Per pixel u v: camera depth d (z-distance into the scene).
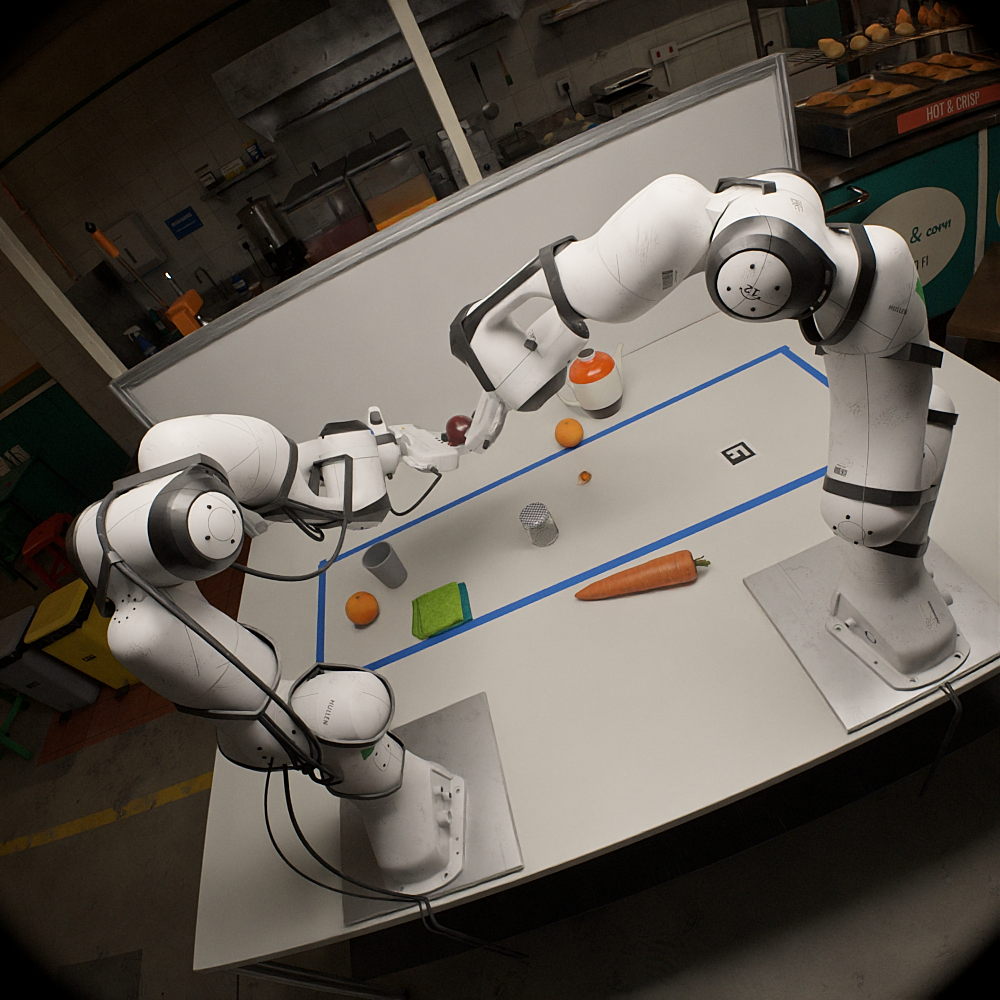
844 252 0.526
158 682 0.567
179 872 1.881
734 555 1.096
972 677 0.778
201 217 3.466
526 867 0.847
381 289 1.459
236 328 1.439
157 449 0.610
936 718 1.179
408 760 0.890
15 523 4.457
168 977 1.604
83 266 3.464
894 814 1.260
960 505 0.972
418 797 0.874
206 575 0.565
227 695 0.612
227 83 2.534
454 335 0.823
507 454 1.601
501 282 1.512
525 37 3.218
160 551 0.531
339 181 1.484
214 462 0.623
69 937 1.813
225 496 0.582
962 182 1.764
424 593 1.346
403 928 1.303
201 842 1.941
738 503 1.178
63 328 3.663
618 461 1.406
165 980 1.598
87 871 2.015
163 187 3.309
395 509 1.623
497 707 1.064
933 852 1.167
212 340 1.444
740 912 1.252
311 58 2.550
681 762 0.872
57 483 4.333
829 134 1.713
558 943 1.351
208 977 1.570
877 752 1.186
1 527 3.989
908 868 1.169
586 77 3.416
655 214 0.576
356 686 0.718
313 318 1.467
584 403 1.506
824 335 0.592
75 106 2.911
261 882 0.981
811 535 1.059
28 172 3.050
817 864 1.258
